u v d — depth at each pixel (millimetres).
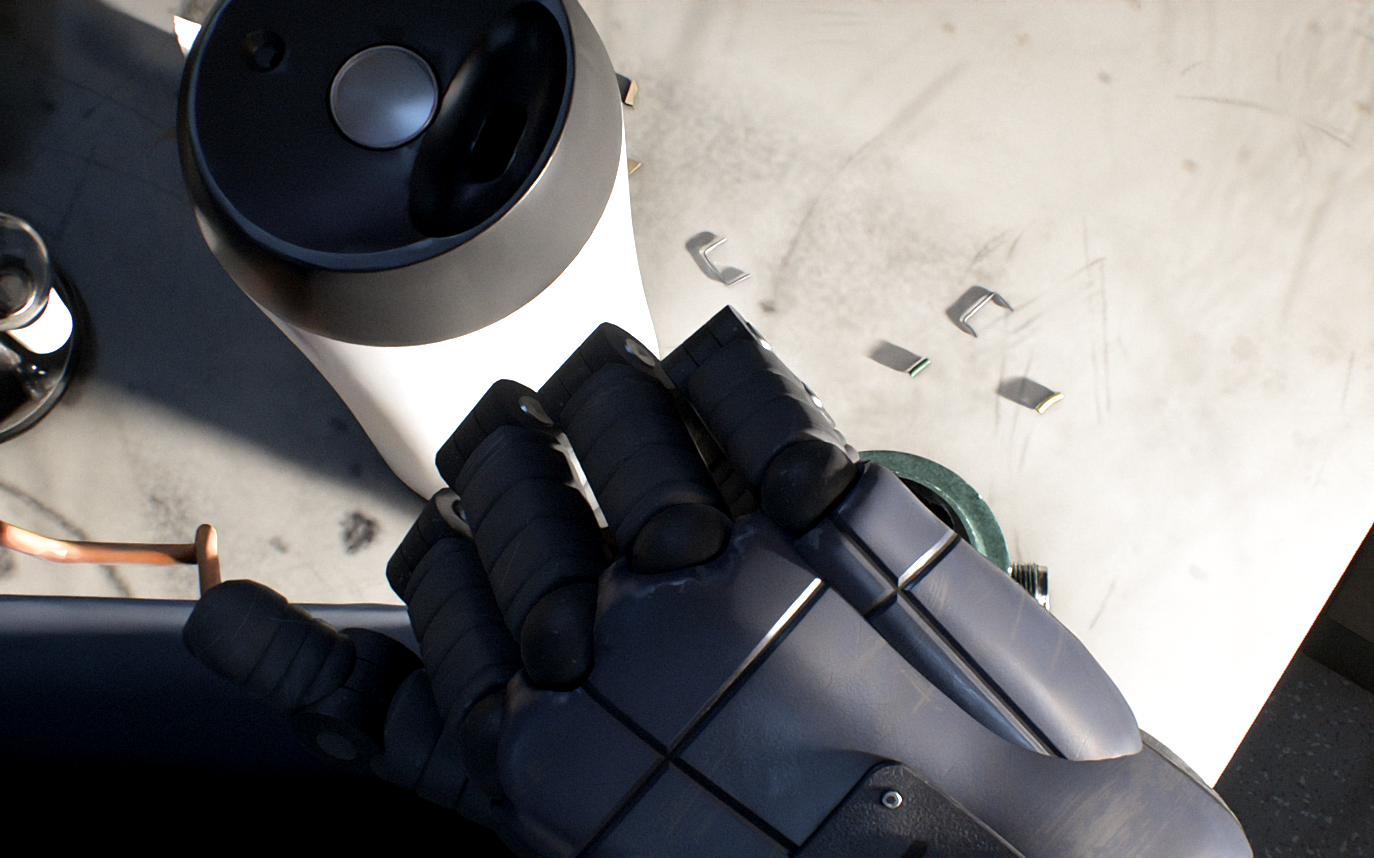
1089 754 466
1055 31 759
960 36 760
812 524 459
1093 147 751
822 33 762
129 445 748
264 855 717
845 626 459
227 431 747
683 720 460
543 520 480
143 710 615
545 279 570
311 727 500
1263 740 1511
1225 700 717
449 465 505
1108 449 733
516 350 597
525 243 555
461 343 577
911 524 460
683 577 457
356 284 550
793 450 462
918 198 751
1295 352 736
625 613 459
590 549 477
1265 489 728
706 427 484
